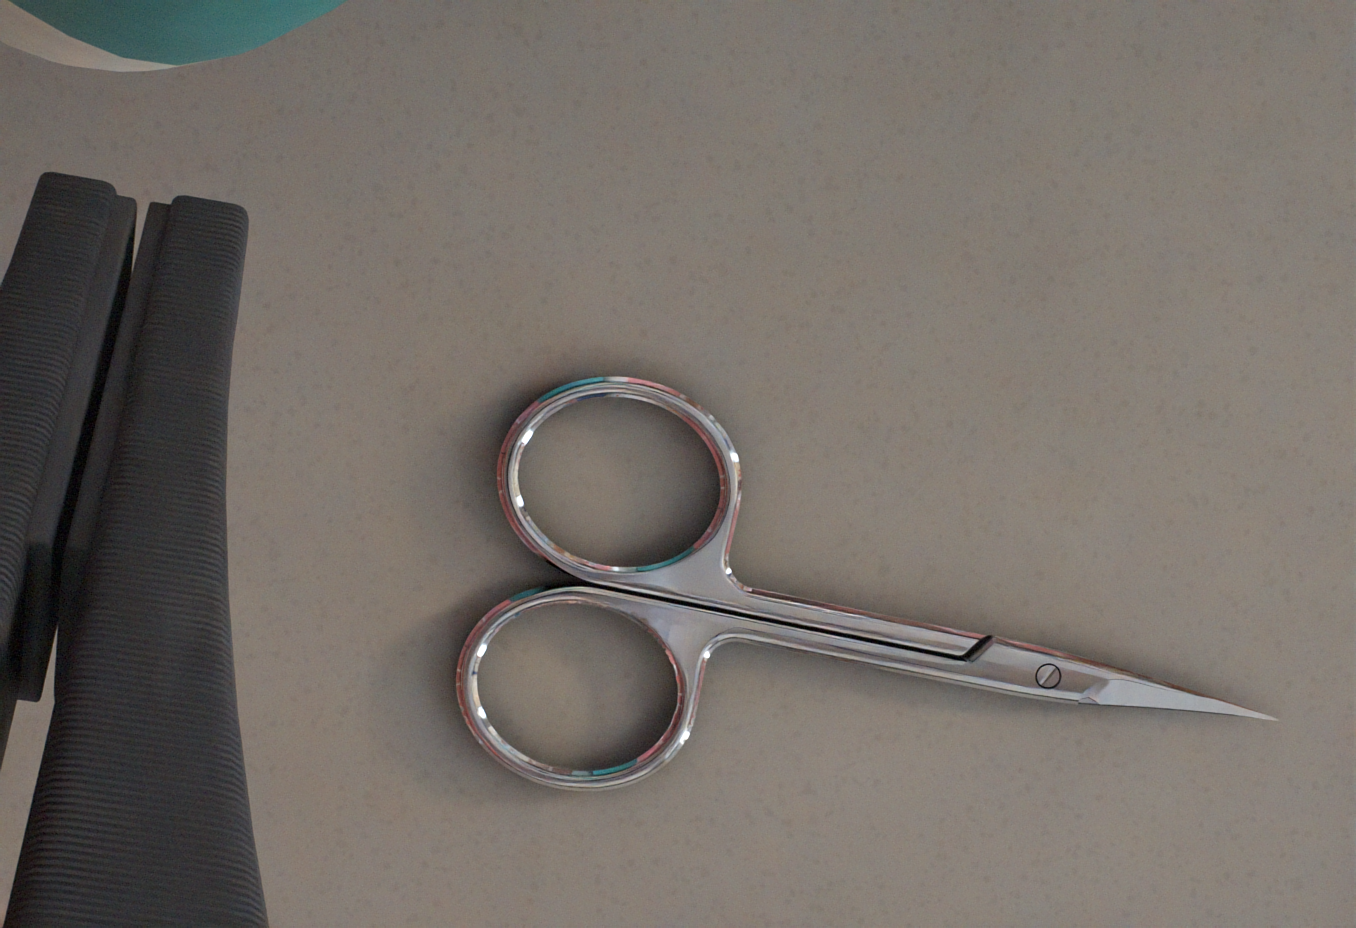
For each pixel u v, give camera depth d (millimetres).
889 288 402
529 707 407
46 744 121
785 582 407
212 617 127
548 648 406
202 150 396
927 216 401
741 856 411
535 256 399
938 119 399
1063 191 401
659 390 399
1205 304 404
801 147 399
